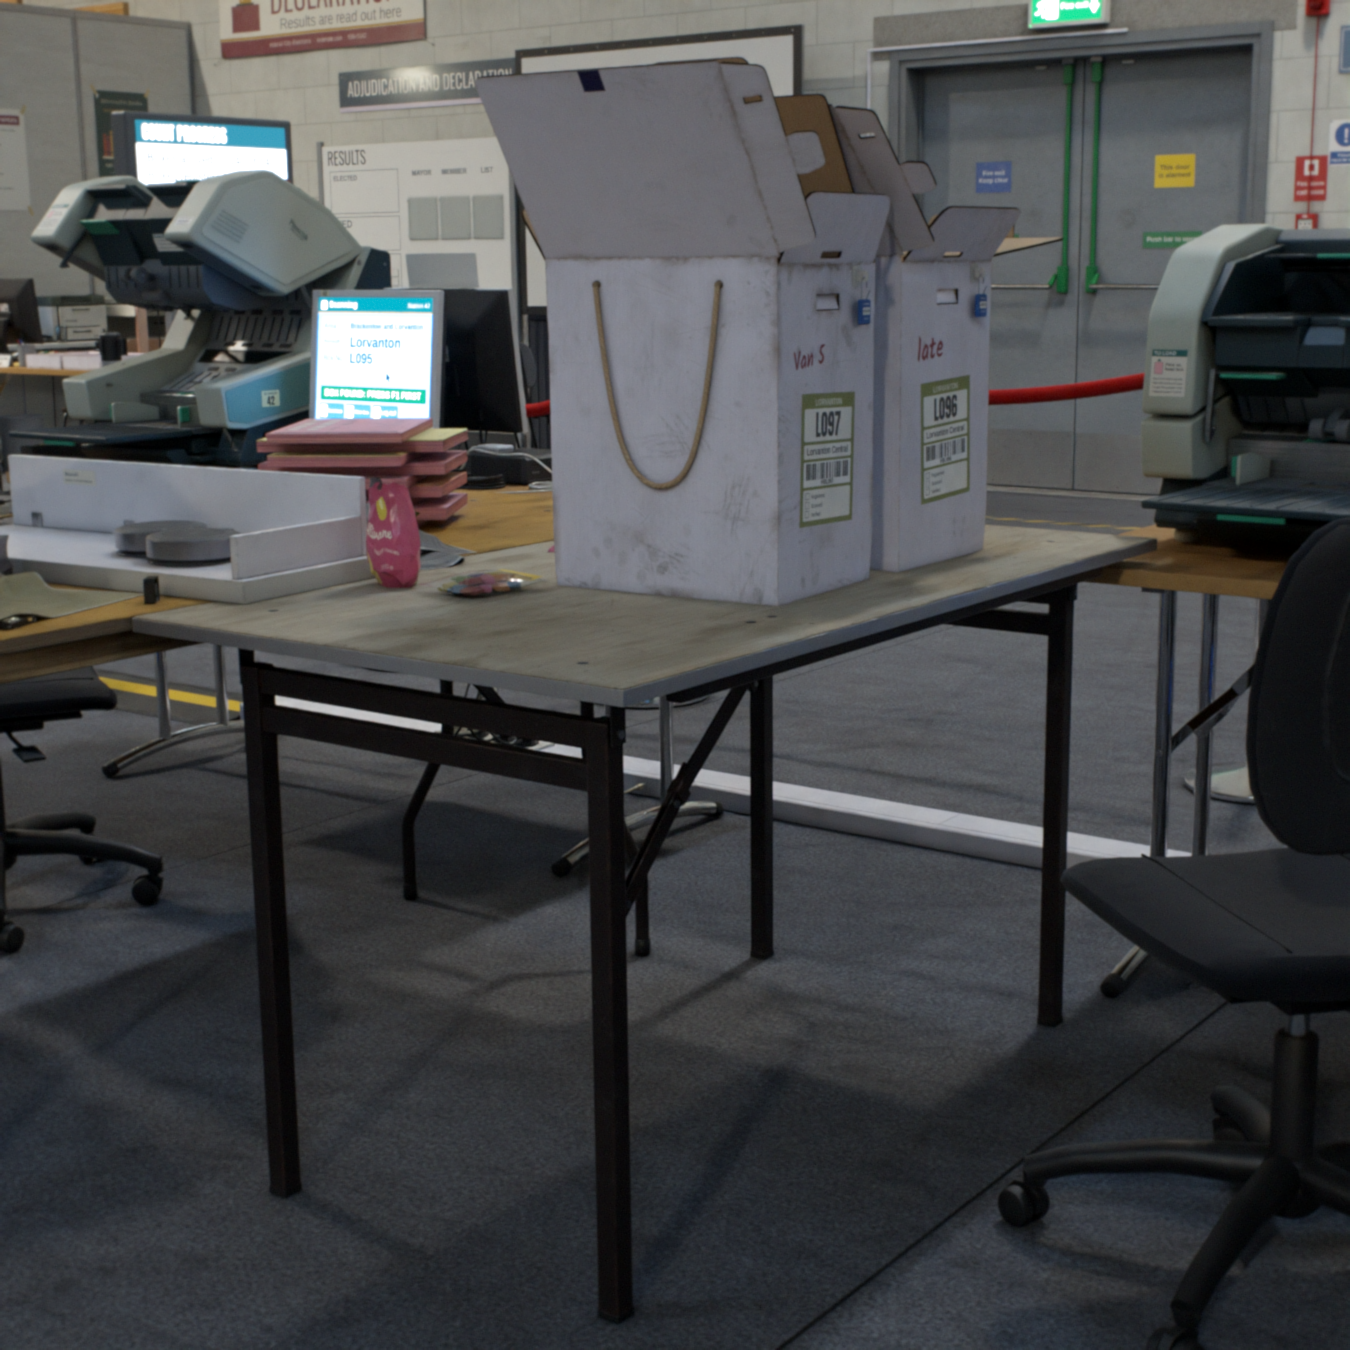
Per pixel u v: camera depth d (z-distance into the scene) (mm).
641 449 2550
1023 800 4478
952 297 2784
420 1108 2888
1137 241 9808
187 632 2404
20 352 9266
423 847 4169
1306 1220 2527
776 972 3421
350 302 4330
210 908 3791
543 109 2402
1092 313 10010
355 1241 2499
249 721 2496
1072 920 3671
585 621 2395
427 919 3714
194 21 13205
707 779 4506
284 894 2552
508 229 11519
